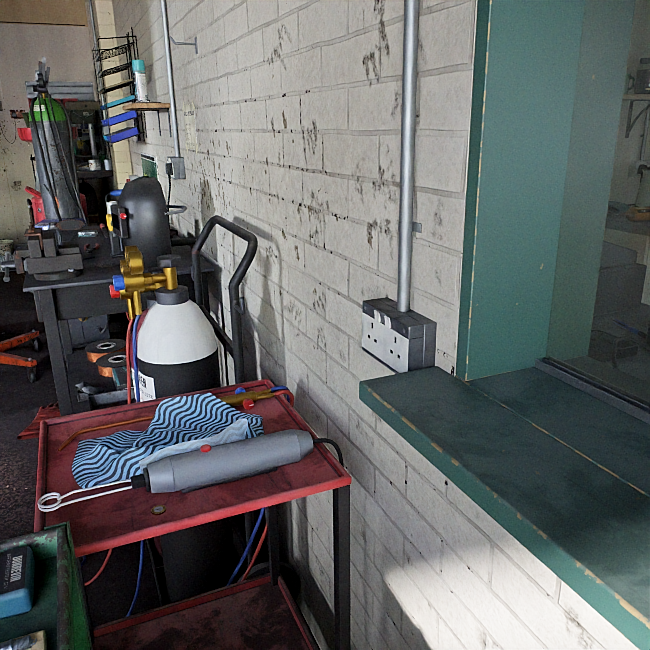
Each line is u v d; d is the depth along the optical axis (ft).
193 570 5.337
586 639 2.151
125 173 14.183
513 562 2.489
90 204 20.567
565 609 2.232
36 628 2.278
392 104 2.860
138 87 9.089
